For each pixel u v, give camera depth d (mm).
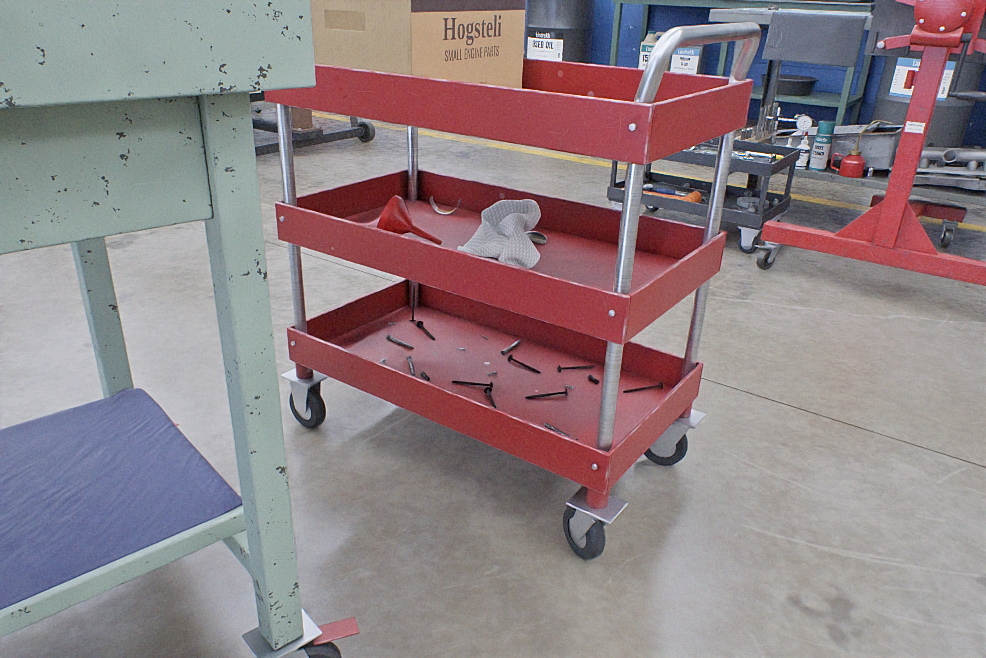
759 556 1338
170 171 683
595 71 1406
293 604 954
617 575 1284
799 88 5217
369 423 1698
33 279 2418
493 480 1518
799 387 1913
